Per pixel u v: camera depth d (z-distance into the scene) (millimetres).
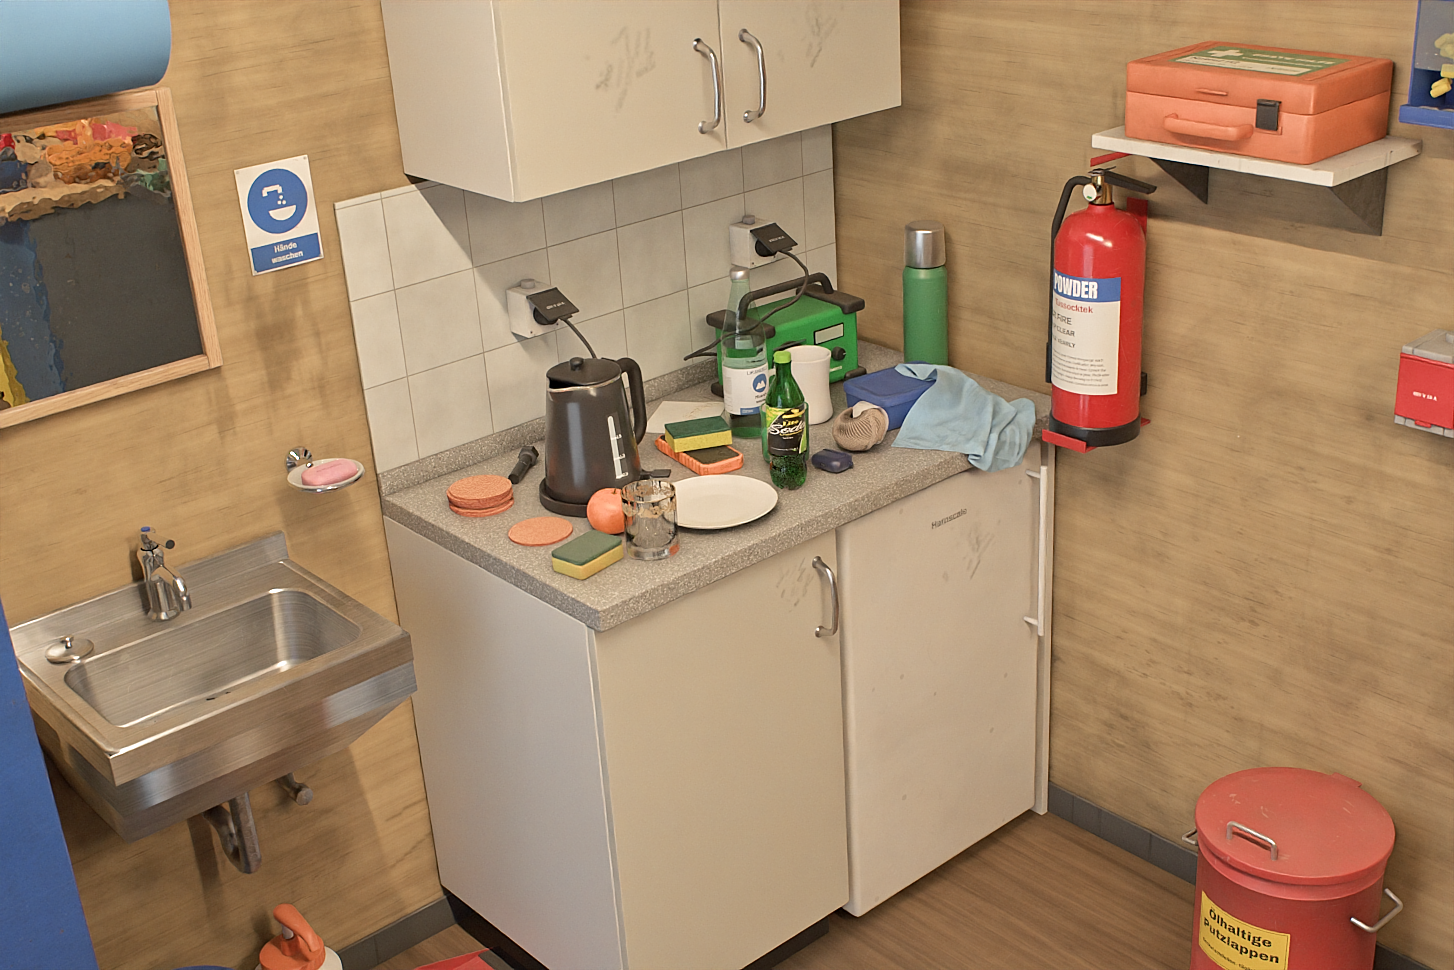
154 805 2344
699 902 2826
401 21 2615
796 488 2816
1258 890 2700
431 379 2887
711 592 2643
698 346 3262
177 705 2622
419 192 2773
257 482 2737
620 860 2675
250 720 2400
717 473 2878
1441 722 2732
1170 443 2965
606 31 2545
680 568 2575
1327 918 2692
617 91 2588
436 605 2859
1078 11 2826
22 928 2114
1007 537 3120
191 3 2456
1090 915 3181
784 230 3326
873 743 3028
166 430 2611
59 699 2415
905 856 3186
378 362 2810
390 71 2685
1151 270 2880
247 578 2736
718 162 3169
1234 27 2621
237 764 2409
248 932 2966
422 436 2906
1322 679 2880
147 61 2196
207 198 2552
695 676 2671
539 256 2962
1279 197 2655
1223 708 3063
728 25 2693
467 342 2914
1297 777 2881
